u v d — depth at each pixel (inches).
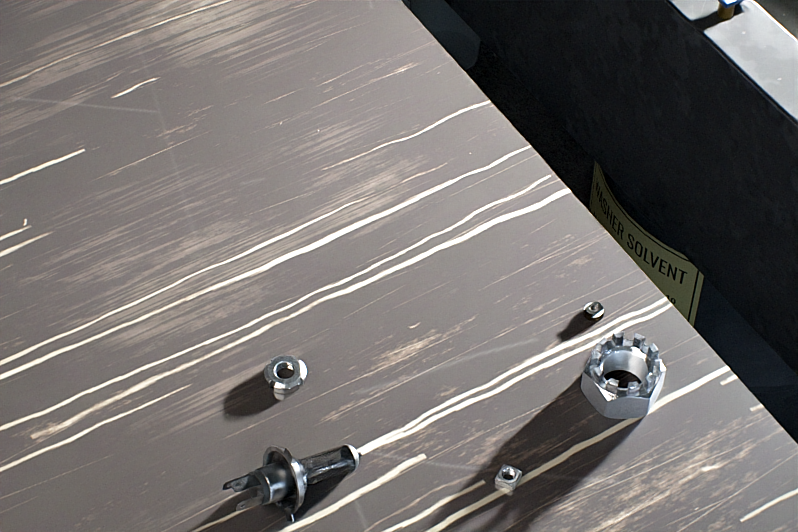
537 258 48.51
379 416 45.18
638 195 60.14
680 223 58.45
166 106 52.02
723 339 75.15
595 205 77.20
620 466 44.30
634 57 56.54
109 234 48.92
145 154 50.81
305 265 48.28
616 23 56.63
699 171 56.02
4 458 44.29
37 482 43.86
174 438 44.71
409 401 45.48
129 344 46.55
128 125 51.53
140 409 45.26
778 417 79.40
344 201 49.75
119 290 47.68
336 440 44.71
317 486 43.85
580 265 48.37
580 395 45.65
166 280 47.91
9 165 50.50
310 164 50.62
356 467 43.81
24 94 52.28
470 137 51.34
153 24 54.21
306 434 44.82
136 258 48.39
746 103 52.09
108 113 51.82
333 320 47.11
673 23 53.71
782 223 53.12
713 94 53.43
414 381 45.88
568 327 47.03
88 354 46.33
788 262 53.74
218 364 46.17
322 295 47.63
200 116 51.78
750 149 52.94
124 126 51.50
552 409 45.36
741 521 43.33
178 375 45.94
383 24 54.30
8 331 46.78
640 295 47.73
